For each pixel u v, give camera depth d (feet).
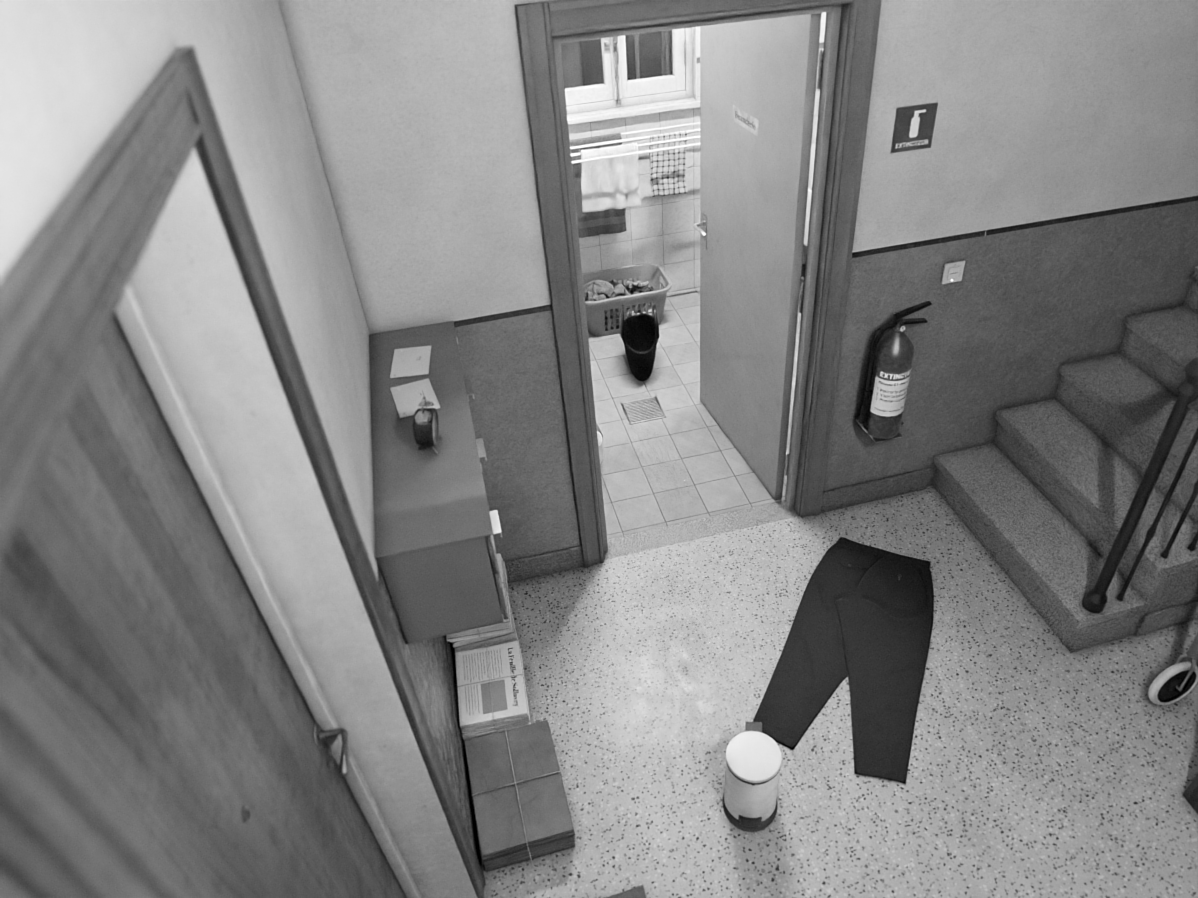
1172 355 10.879
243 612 4.727
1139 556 9.514
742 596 11.200
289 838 4.683
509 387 9.750
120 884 1.684
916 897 8.057
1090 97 9.308
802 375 10.938
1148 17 8.881
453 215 8.359
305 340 5.189
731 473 13.175
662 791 9.100
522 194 8.404
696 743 9.533
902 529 11.990
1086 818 8.543
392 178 7.991
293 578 5.054
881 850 8.442
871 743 9.361
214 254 3.785
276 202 5.115
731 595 11.225
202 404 4.217
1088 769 8.963
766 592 11.229
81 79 2.422
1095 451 11.192
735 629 10.775
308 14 6.990
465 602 6.730
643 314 15.693
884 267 10.030
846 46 8.292
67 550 2.932
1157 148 9.953
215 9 4.408
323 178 7.586
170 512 3.957
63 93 2.277
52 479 2.926
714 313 13.020
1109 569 9.454
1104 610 9.868
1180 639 10.196
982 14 8.424
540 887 8.363
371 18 7.127
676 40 14.995
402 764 6.449
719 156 11.381
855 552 11.643
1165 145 9.955
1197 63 9.373
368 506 6.400
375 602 5.565
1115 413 10.920
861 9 8.065
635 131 15.279
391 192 8.069
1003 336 11.188
